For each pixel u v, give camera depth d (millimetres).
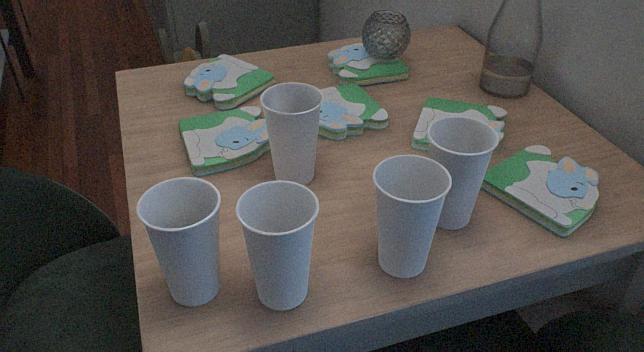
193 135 929
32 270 1099
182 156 919
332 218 799
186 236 593
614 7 924
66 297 1049
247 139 914
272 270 618
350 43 1262
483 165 710
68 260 1120
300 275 639
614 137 983
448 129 762
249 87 1063
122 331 991
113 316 1017
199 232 599
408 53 1221
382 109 993
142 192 845
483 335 979
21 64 2673
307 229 597
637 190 847
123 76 1139
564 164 858
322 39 2274
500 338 973
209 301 680
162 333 644
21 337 975
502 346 961
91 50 2969
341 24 2049
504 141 952
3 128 2369
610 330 816
